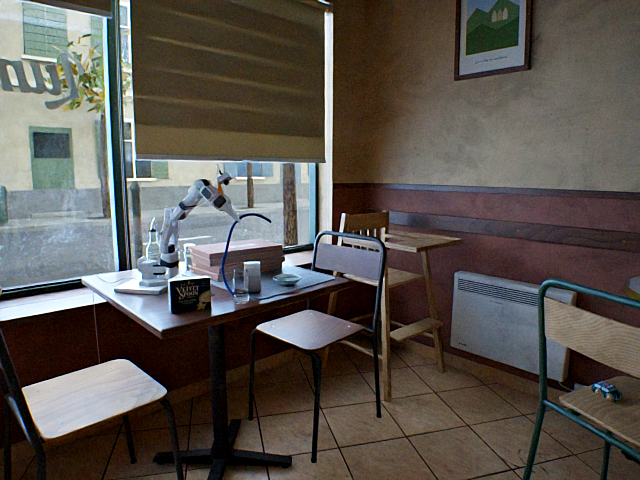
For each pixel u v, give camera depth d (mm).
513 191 2071
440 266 2426
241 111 2126
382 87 2607
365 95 2713
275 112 2272
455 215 2325
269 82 2225
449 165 2324
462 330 2254
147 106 1801
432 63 2336
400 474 1540
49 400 1194
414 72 2428
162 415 1913
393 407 2001
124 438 1733
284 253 2547
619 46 1682
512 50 1998
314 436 1597
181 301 1124
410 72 2448
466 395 2104
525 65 1951
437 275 2446
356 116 2678
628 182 1712
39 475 970
